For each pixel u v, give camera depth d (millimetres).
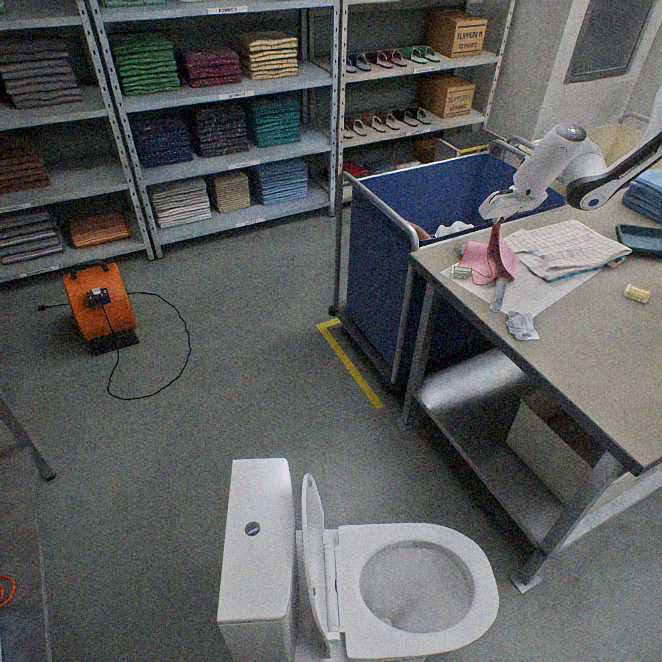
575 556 1711
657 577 1665
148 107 2425
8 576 1402
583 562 1696
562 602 1600
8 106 2340
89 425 2069
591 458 1706
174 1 2360
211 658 1465
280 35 2711
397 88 3499
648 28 3247
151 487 1867
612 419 1088
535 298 1397
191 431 2058
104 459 1951
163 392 2208
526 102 3335
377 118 3269
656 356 1237
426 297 1636
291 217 3359
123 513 1789
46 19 2042
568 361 1217
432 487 1892
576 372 1190
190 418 2106
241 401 2180
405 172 2068
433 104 3437
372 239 1942
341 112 2920
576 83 3255
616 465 1128
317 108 3313
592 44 3104
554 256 1501
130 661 1455
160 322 2550
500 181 2201
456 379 1969
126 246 2844
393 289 1912
